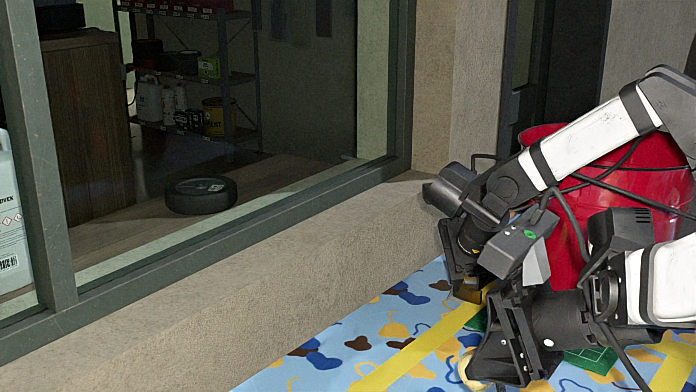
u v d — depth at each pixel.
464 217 1.105
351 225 1.551
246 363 1.330
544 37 2.741
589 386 0.940
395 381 0.950
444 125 1.825
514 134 2.727
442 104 1.811
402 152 1.873
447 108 1.805
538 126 1.264
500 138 2.074
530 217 0.694
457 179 0.994
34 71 0.989
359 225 1.555
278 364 0.987
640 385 0.561
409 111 1.853
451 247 1.080
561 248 1.125
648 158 1.255
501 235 0.647
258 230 1.454
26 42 0.971
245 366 1.330
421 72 1.822
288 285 1.387
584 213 1.074
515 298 0.661
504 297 0.666
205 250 1.340
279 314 1.383
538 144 0.916
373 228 1.606
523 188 0.934
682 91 0.795
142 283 1.230
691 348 1.026
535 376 0.670
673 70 0.861
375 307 1.139
